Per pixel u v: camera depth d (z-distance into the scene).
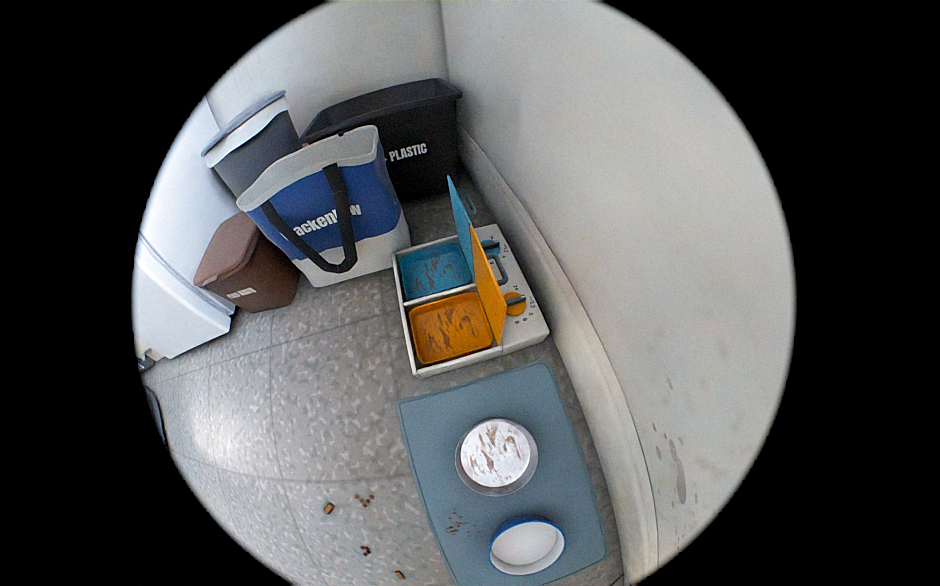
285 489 0.313
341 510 0.306
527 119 0.299
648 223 0.173
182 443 0.297
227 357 0.462
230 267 0.322
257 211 0.302
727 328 0.107
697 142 0.086
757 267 0.071
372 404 0.410
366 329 0.484
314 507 0.302
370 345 0.467
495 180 0.519
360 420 0.396
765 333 0.067
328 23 0.251
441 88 0.512
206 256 0.356
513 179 0.438
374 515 0.306
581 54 0.134
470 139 0.598
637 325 0.225
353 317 0.499
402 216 0.501
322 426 0.389
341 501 0.316
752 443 0.058
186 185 0.269
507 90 0.308
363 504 0.311
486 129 0.470
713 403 0.120
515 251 0.530
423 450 0.366
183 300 0.293
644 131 0.131
